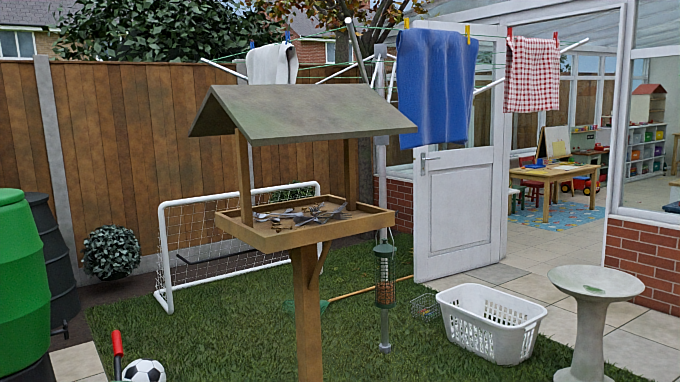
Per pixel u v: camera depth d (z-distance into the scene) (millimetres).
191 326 3170
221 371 2647
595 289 2259
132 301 3590
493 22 4005
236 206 4660
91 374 2655
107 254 3701
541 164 6007
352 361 2676
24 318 2112
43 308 2218
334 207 1510
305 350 1408
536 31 6286
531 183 6251
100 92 3854
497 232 4150
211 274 4160
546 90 2159
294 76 1907
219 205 4561
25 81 3568
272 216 1416
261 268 4211
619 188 3340
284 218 1387
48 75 3631
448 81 1817
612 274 2361
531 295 3511
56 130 3710
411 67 1705
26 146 3623
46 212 3278
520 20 3795
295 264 1386
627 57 3184
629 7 3134
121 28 4742
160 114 4137
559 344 2810
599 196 6786
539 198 6776
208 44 5097
